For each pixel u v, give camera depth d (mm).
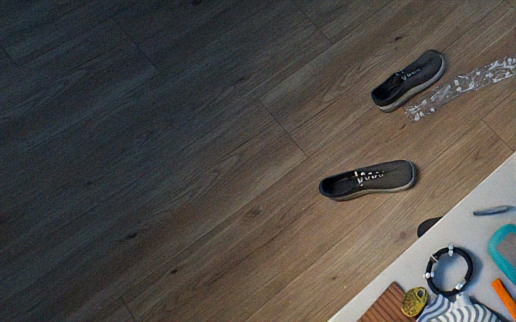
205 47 1652
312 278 1359
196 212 1453
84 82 1630
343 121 1523
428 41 1605
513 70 1542
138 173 1509
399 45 1607
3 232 1475
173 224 1446
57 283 1414
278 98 1568
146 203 1474
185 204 1464
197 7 1710
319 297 1339
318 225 1410
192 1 1719
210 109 1570
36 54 1675
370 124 1512
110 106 1595
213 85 1600
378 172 1383
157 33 1681
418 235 1352
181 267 1400
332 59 1606
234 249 1406
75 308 1386
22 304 1402
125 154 1534
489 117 1490
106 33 1691
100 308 1381
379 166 1393
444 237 636
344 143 1496
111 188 1499
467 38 1598
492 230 634
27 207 1496
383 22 1644
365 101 1542
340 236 1393
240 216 1438
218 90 1592
